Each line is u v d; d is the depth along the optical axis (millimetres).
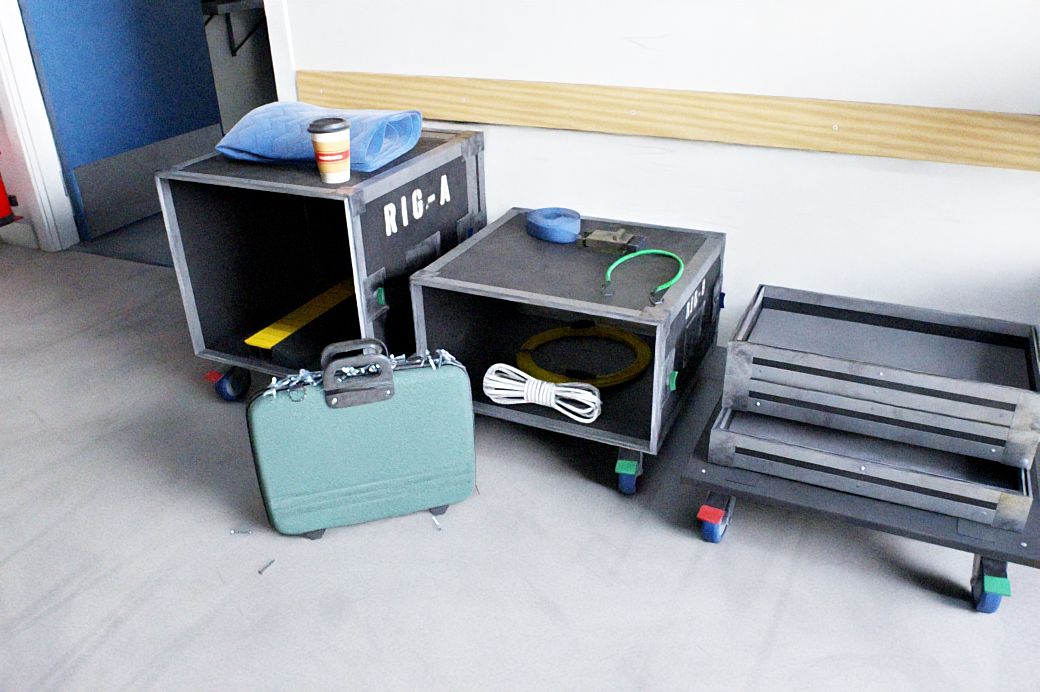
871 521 1430
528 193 2184
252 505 1750
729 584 1508
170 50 3431
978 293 1807
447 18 2069
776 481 1539
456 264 1790
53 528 1693
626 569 1551
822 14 1705
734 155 1910
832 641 1380
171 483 1825
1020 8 1551
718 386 2138
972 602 1431
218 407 2109
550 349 2039
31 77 2955
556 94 2010
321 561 1591
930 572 1516
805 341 1663
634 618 1442
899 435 1500
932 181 1751
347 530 1671
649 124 1943
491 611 1466
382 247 1793
